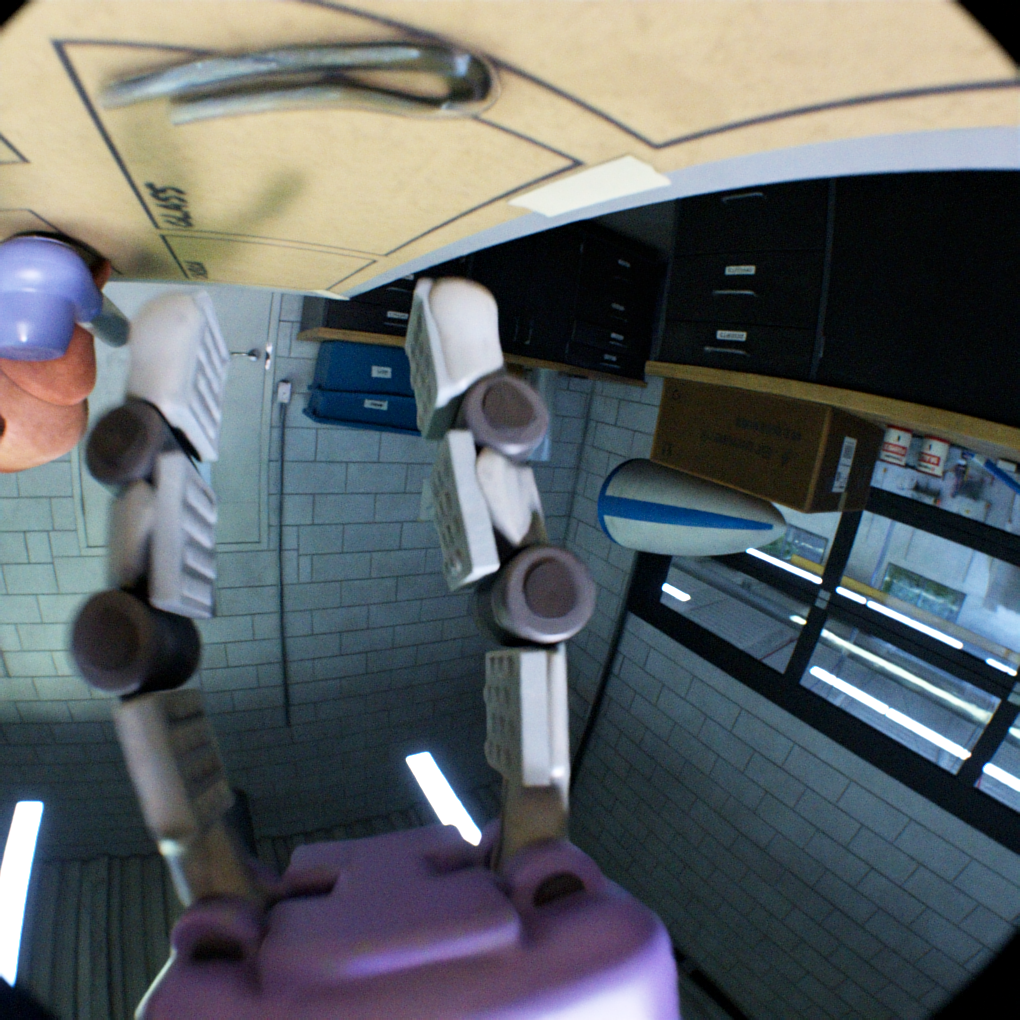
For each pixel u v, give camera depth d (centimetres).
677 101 9.6
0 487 175.7
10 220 18.1
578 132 12.6
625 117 11.1
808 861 191.2
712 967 227.2
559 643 6.2
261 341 234.7
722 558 259.1
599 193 17.2
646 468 153.3
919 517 162.2
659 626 299.6
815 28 5.3
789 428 104.2
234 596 267.0
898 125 7.0
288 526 273.6
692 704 279.1
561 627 5.8
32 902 182.9
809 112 8.1
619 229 242.1
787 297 98.1
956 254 61.2
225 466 244.3
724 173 13.1
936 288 66.5
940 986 101.8
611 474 161.3
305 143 14.7
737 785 242.1
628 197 17.4
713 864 247.0
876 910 148.8
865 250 78.8
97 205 18.9
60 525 200.3
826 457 98.7
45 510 193.6
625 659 332.2
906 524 168.4
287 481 265.7
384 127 13.5
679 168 13.5
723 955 222.6
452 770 413.7
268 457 255.4
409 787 392.8
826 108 7.7
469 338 6.9
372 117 12.7
